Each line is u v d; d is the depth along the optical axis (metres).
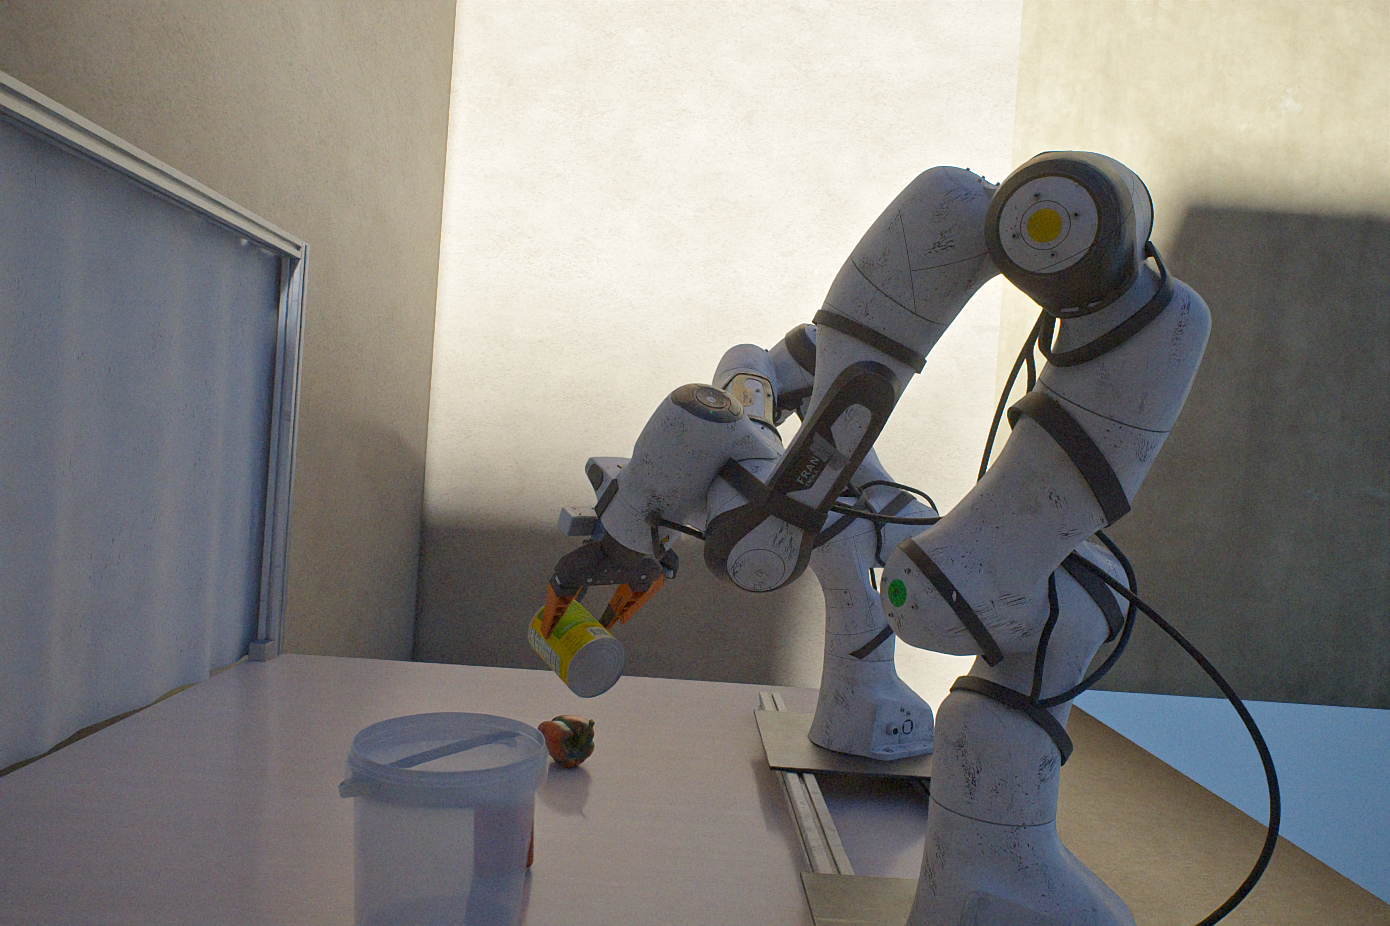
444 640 3.762
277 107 2.229
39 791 1.172
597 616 3.769
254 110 2.116
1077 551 0.832
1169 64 5.674
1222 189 5.685
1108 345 0.697
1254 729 0.722
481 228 3.749
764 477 0.895
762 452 0.919
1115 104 5.672
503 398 3.756
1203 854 3.262
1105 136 5.673
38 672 1.284
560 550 3.764
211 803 1.172
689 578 3.772
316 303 2.543
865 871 1.106
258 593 1.954
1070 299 0.682
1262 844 3.393
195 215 1.615
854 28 3.761
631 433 3.764
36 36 1.413
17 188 1.188
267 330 1.919
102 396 1.401
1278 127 5.686
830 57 3.761
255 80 2.111
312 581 2.651
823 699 1.451
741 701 1.840
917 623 0.768
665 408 0.892
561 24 3.746
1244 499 5.703
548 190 3.751
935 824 0.831
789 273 3.766
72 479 1.341
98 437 1.399
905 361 0.799
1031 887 0.779
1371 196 5.697
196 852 1.036
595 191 3.754
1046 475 0.745
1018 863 0.785
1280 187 5.689
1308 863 3.246
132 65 1.654
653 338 3.762
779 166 3.762
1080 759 4.277
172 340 1.560
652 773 1.393
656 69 3.752
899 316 0.786
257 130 2.137
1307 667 5.717
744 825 1.220
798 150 3.762
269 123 2.194
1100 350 0.701
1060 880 0.785
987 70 3.769
